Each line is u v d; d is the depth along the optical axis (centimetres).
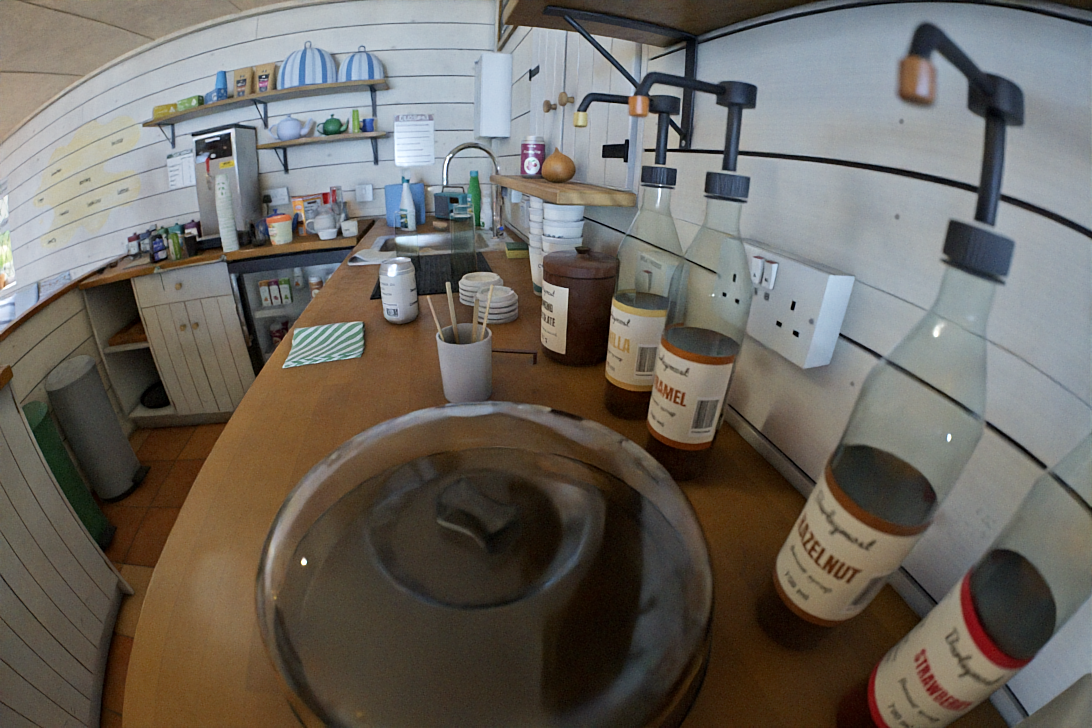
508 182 98.7
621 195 64.5
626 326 43.5
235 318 153.3
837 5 23.8
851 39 24.0
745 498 36.8
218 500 31.4
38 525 43.1
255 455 38.1
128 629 66.8
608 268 55.1
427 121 192.7
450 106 192.9
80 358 102.1
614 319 44.9
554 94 96.4
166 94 134.0
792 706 18.4
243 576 24.9
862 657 20.4
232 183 150.7
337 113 176.4
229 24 131.5
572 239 72.9
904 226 24.6
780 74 32.9
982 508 18.9
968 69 8.0
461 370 47.6
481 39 180.6
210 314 148.3
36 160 96.7
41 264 128.3
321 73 150.4
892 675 13.6
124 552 92.6
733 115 26.9
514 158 155.1
